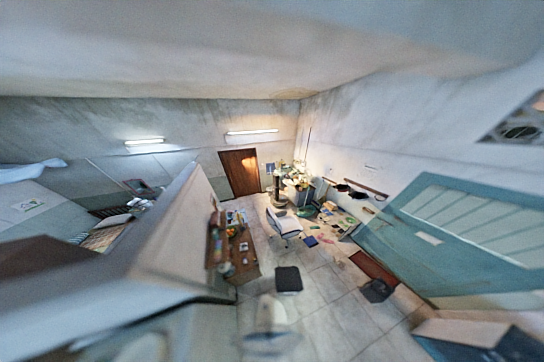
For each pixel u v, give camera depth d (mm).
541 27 550
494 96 758
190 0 245
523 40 565
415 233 1333
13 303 339
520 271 845
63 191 2139
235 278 1345
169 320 671
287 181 3211
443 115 949
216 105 2053
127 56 773
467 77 819
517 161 751
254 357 621
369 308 1410
